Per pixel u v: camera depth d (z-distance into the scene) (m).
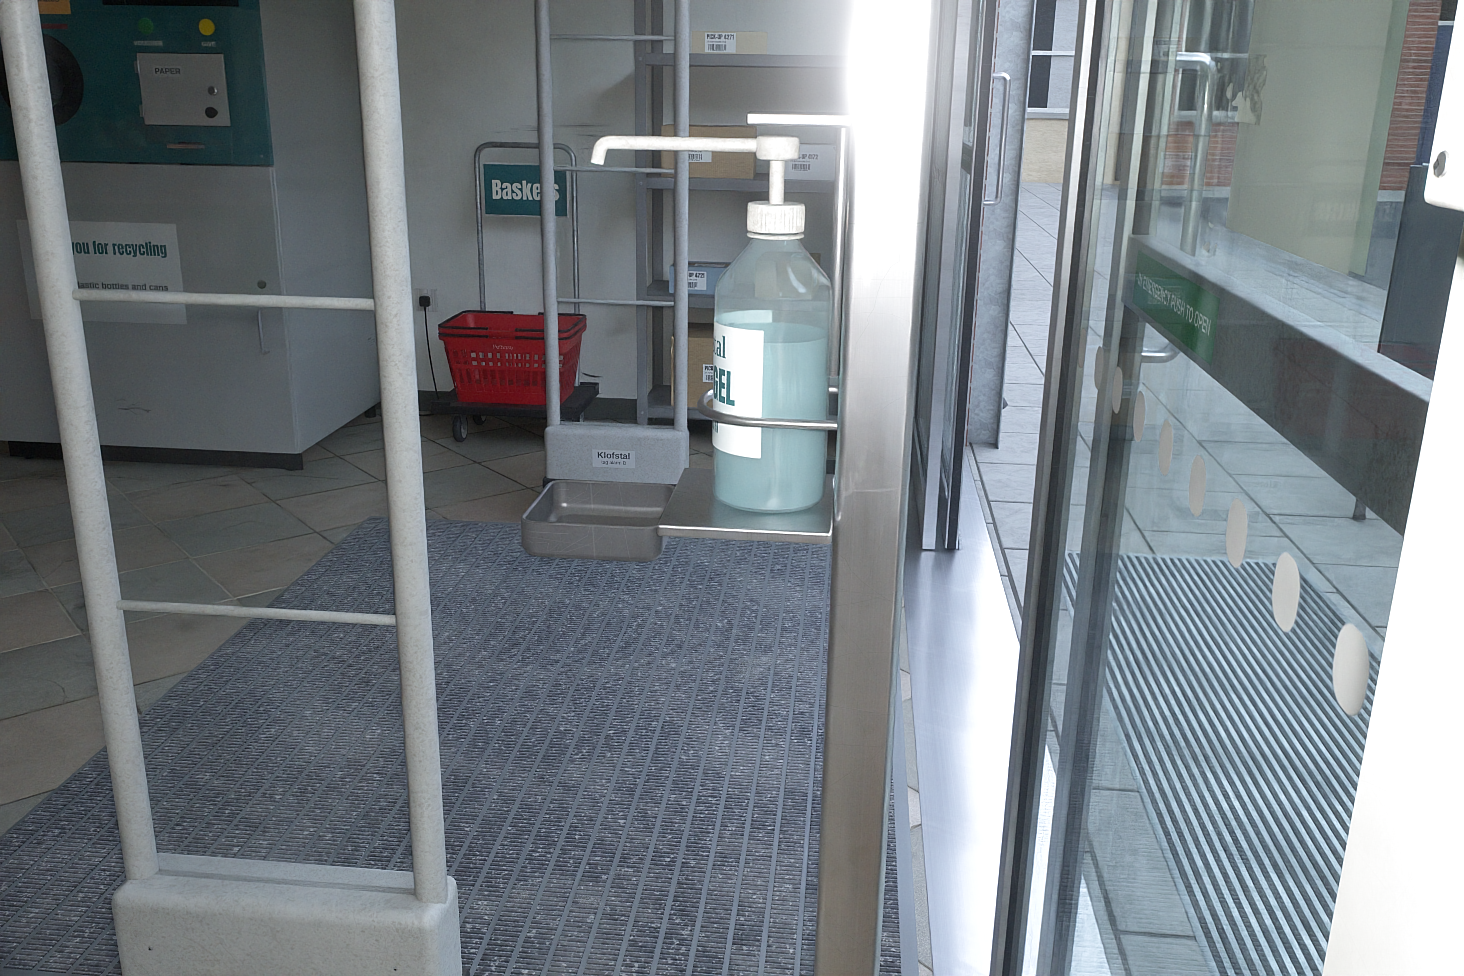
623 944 1.810
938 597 3.071
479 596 3.016
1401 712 0.341
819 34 4.183
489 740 2.359
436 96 4.370
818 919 0.853
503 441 4.336
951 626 2.907
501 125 4.377
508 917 1.861
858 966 0.859
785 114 0.718
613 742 2.359
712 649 2.754
